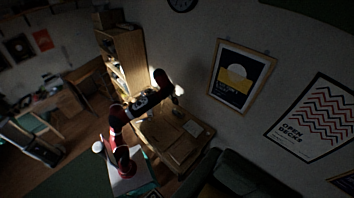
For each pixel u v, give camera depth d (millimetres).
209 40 803
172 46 1088
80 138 1939
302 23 398
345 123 408
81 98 2725
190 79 1163
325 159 562
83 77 1801
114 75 1949
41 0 1132
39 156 1162
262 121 831
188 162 1019
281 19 453
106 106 2587
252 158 1112
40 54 1641
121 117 664
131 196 1212
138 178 1029
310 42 412
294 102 587
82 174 1487
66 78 1748
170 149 1030
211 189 1126
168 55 1197
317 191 685
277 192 890
